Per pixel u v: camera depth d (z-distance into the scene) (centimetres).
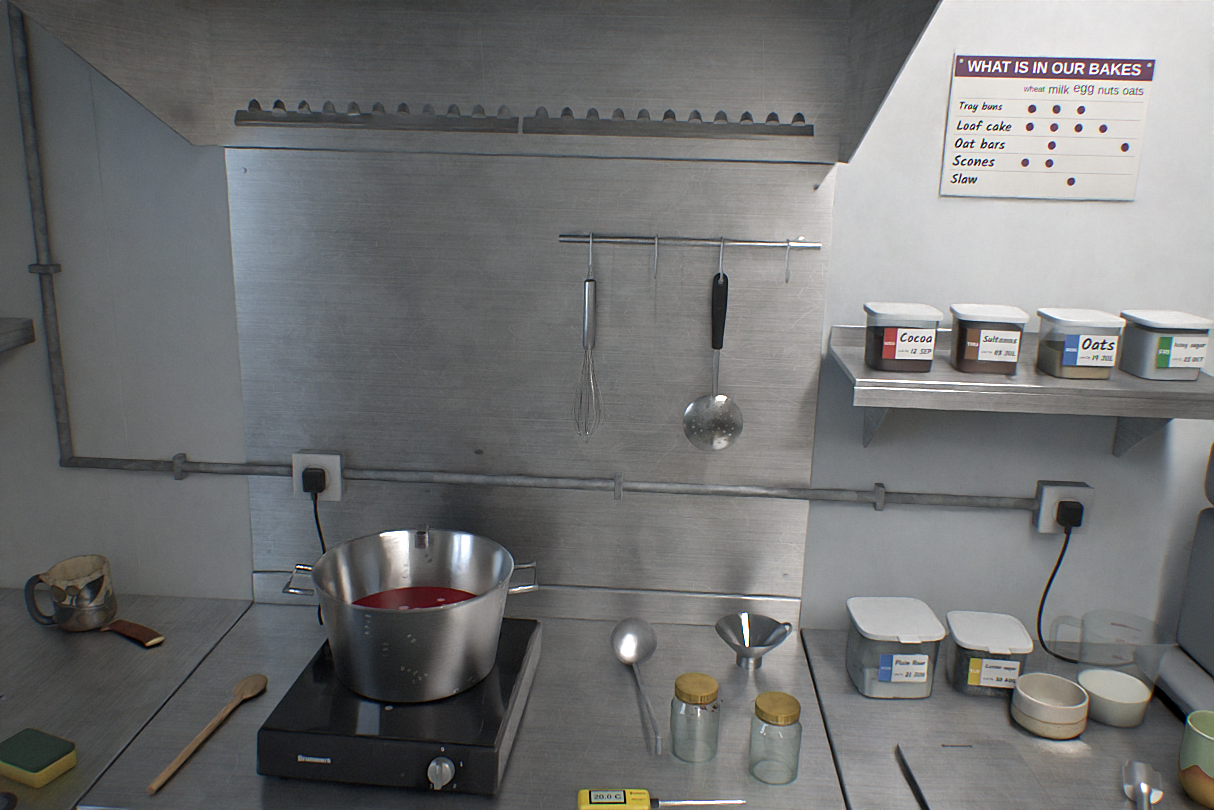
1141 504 174.7
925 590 181.1
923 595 181.4
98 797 133.1
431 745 134.4
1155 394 145.5
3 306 177.6
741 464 176.7
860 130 141.7
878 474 176.1
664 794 136.6
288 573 186.6
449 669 142.4
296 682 147.5
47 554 189.6
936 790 136.1
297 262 172.2
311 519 184.1
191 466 180.7
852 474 176.4
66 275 175.5
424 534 159.6
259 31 159.2
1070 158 160.5
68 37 122.5
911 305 158.2
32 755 136.2
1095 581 178.8
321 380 177.3
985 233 164.7
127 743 144.9
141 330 177.3
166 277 174.6
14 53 164.0
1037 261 165.3
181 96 151.5
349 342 175.2
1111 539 176.7
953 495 174.6
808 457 175.7
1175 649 169.1
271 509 184.1
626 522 180.7
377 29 158.1
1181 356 150.0
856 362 158.4
